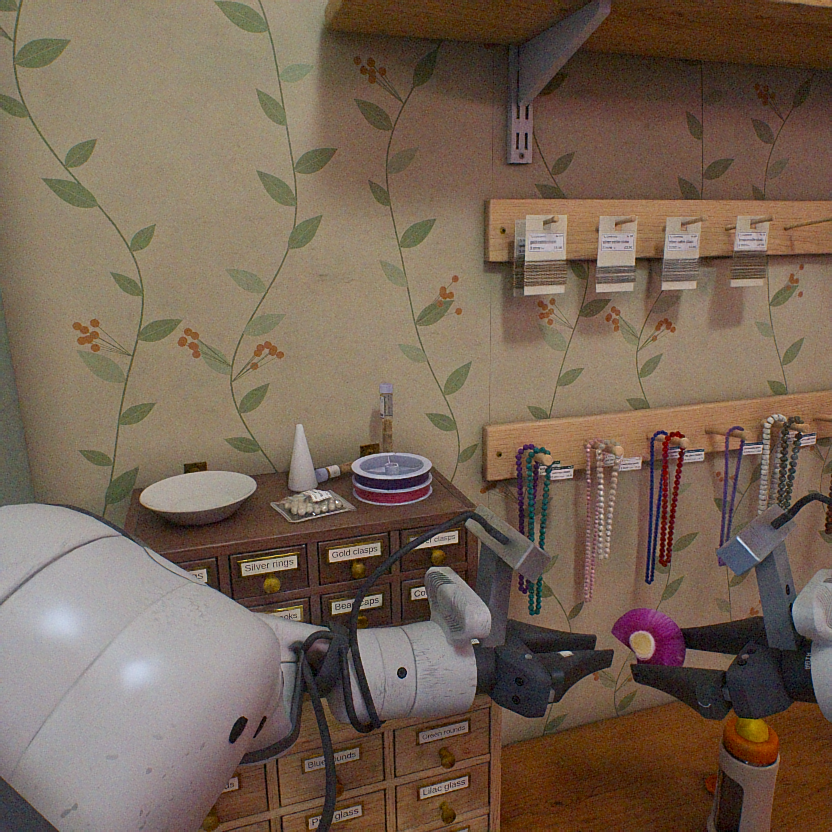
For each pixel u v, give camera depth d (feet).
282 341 2.417
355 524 2.038
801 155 2.927
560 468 2.641
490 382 2.712
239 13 2.139
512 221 2.524
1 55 1.974
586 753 3.089
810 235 2.971
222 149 2.213
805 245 2.975
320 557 2.027
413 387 2.613
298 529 2.007
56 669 0.554
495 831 2.275
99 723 0.538
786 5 2.023
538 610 2.762
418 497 2.221
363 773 2.057
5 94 1.998
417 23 2.134
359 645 1.684
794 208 2.911
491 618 1.819
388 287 2.492
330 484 2.383
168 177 2.183
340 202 2.369
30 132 2.039
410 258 2.493
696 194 2.809
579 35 2.043
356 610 1.626
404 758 2.092
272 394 2.449
